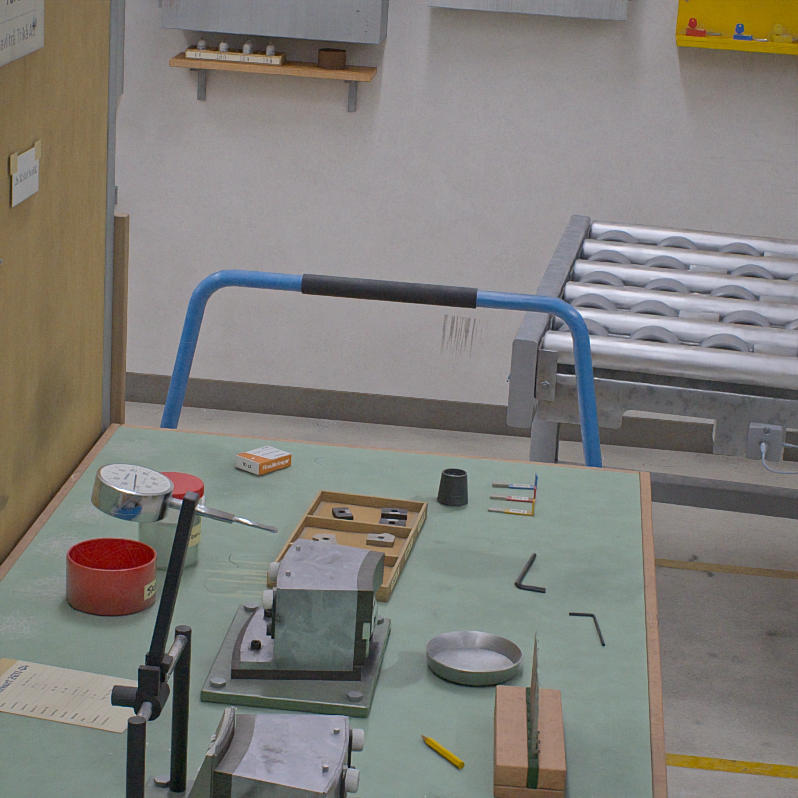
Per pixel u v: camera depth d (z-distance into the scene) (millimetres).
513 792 1740
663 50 5222
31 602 2078
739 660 4213
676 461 5431
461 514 2404
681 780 3688
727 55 5209
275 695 1879
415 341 5512
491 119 5317
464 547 2302
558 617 2126
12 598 2085
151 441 2587
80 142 2388
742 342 3770
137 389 5618
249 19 5133
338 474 2512
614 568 2269
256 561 2222
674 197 5329
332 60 5196
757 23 5162
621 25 5214
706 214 5334
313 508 2356
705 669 4160
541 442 4571
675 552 4785
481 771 1787
